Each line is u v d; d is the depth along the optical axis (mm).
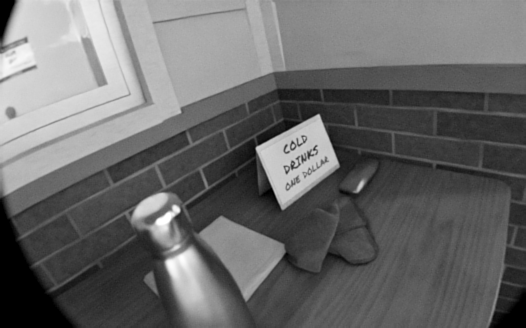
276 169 552
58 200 437
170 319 196
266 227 508
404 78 552
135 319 355
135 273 447
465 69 465
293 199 566
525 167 464
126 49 546
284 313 337
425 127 581
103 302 389
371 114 662
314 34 694
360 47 621
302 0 683
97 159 472
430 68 508
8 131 398
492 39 436
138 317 358
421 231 418
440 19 486
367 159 631
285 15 737
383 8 553
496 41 433
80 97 496
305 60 744
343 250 403
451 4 463
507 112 456
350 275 373
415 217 450
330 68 697
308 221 468
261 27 785
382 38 578
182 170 633
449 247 374
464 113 513
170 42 595
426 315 291
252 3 750
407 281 342
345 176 615
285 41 769
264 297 367
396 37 557
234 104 709
